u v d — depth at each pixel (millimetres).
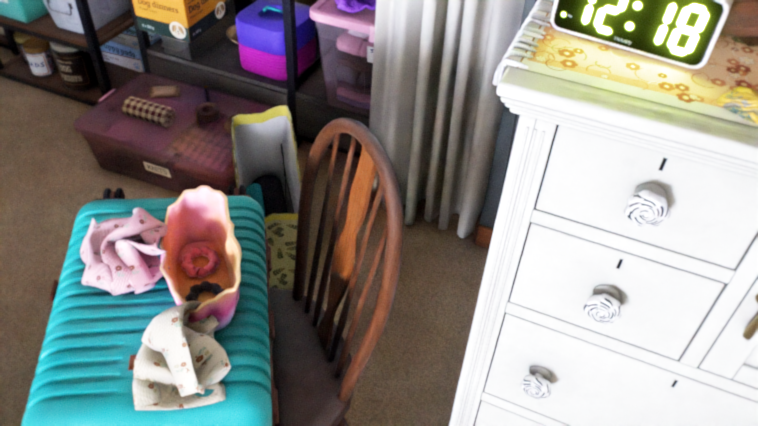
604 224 755
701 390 858
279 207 1949
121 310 995
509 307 908
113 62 2729
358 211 1059
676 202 699
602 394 944
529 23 762
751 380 811
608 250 776
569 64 696
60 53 2454
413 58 1784
